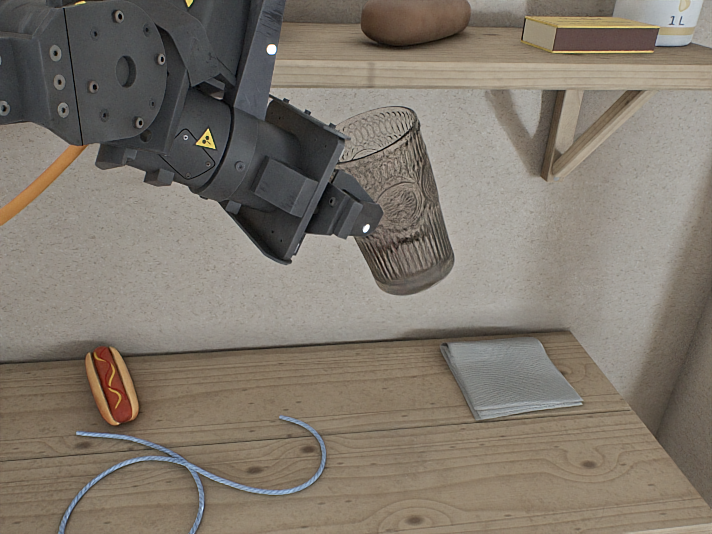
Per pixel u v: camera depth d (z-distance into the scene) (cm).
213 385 80.6
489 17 70.9
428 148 77.7
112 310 82.1
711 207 88.9
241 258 81.2
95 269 78.8
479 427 75.7
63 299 80.2
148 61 29.1
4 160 70.4
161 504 63.8
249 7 36.5
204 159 35.6
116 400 72.9
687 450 103.6
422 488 67.1
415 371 84.8
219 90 36.5
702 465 100.1
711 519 65.0
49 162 71.3
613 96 78.1
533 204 84.1
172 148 34.5
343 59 49.8
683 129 82.0
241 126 36.4
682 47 63.0
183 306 83.4
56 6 26.4
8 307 79.6
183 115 34.3
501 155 79.7
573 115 75.7
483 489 67.3
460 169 79.8
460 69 50.8
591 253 89.8
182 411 76.1
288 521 62.7
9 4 27.0
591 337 97.9
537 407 78.7
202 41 32.7
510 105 76.5
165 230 77.6
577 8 71.9
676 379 105.5
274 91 71.2
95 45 25.8
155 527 61.4
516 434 74.9
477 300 90.6
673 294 96.1
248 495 65.3
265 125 38.4
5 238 75.0
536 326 95.0
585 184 83.8
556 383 82.6
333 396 79.6
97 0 28.0
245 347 88.4
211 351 87.8
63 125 25.1
